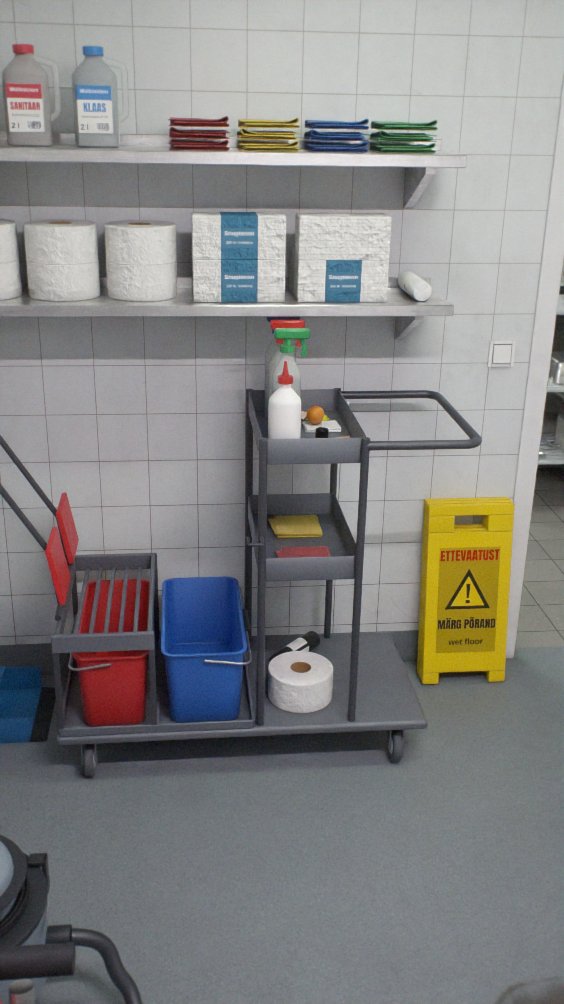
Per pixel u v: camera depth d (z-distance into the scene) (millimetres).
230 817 2644
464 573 3183
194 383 2959
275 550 2787
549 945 2264
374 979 2166
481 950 2246
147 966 2188
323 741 2966
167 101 2658
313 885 2420
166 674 2714
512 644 3412
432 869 2479
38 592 3167
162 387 2953
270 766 2849
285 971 2181
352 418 2672
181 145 2503
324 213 2652
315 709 2827
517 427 3120
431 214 2842
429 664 3245
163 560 3169
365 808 2687
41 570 3139
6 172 2684
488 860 2513
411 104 2724
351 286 2656
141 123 2672
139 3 2564
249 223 2567
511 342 3002
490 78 2720
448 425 3093
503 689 3250
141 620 3119
